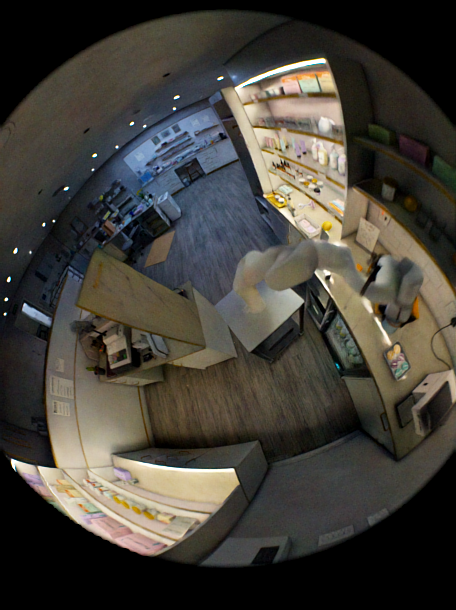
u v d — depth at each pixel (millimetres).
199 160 4228
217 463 813
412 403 347
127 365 1245
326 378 1331
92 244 5126
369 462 381
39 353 2572
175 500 528
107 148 2106
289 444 1120
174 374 1979
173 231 3628
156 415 1757
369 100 218
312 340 1573
